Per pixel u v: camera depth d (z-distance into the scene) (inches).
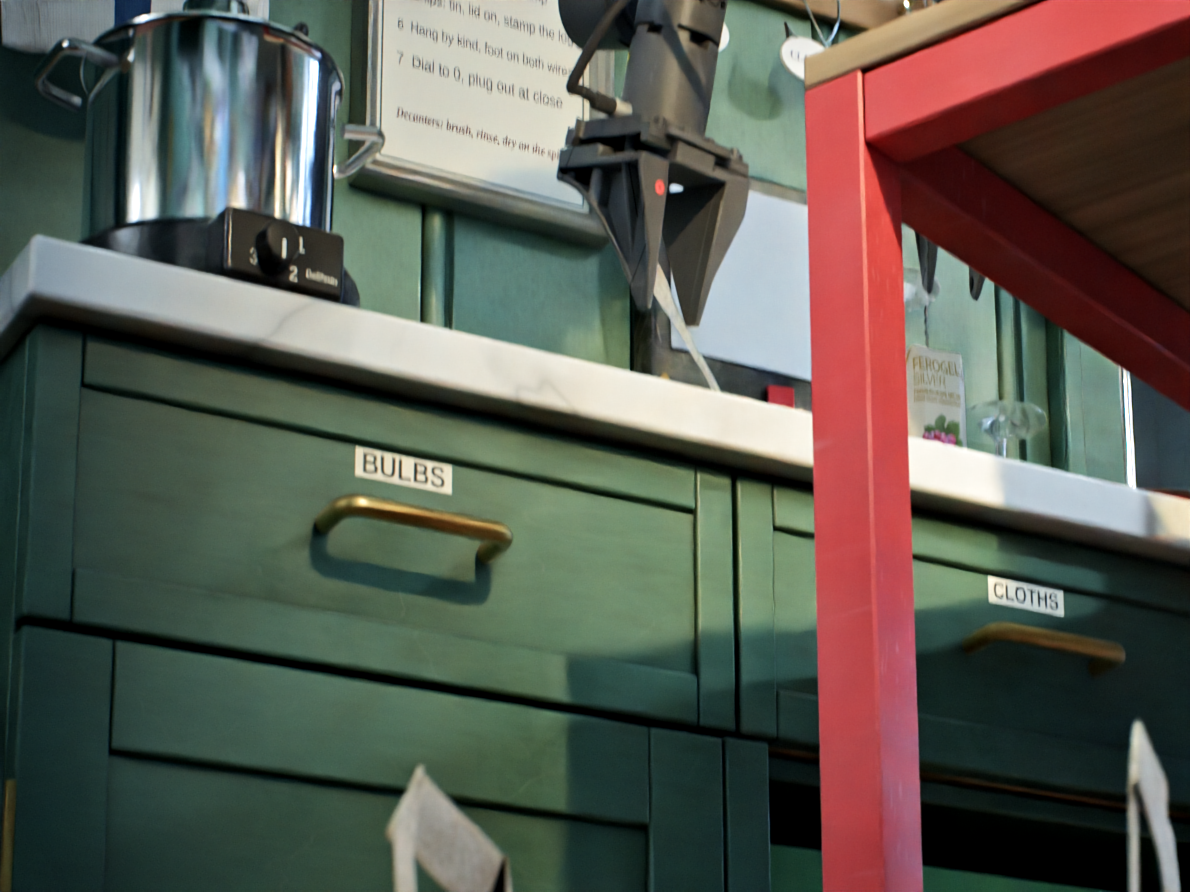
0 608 62.84
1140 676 77.70
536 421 69.34
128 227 66.94
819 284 58.83
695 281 74.90
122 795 61.84
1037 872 80.26
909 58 58.81
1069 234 65.74
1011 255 63.81
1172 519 78.37
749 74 94.61
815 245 59.10
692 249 75.36
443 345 67.54
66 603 61.95
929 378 80.32
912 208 61.67
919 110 58.39
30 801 60.49
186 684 62.97
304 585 65.22
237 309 64.91
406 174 85.57
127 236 66.88
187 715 62.81
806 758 72.38
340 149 85.74
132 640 63.04
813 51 94.32
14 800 60.31
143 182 67.98
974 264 64.14
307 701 64.41
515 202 87.38
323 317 66.03
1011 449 96.80
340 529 66.04
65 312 63.21
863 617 56.46
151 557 63.41
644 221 73.56
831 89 59.73
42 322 63.24
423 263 86.69
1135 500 77.83
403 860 30.16
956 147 62.24
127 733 61.99
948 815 74.89
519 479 68.88
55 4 78.84
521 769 66.87
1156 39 55.78
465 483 68.07
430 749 65.74
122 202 68.08
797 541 72.76
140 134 68.35
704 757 69.59
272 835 63.46
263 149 68.67
